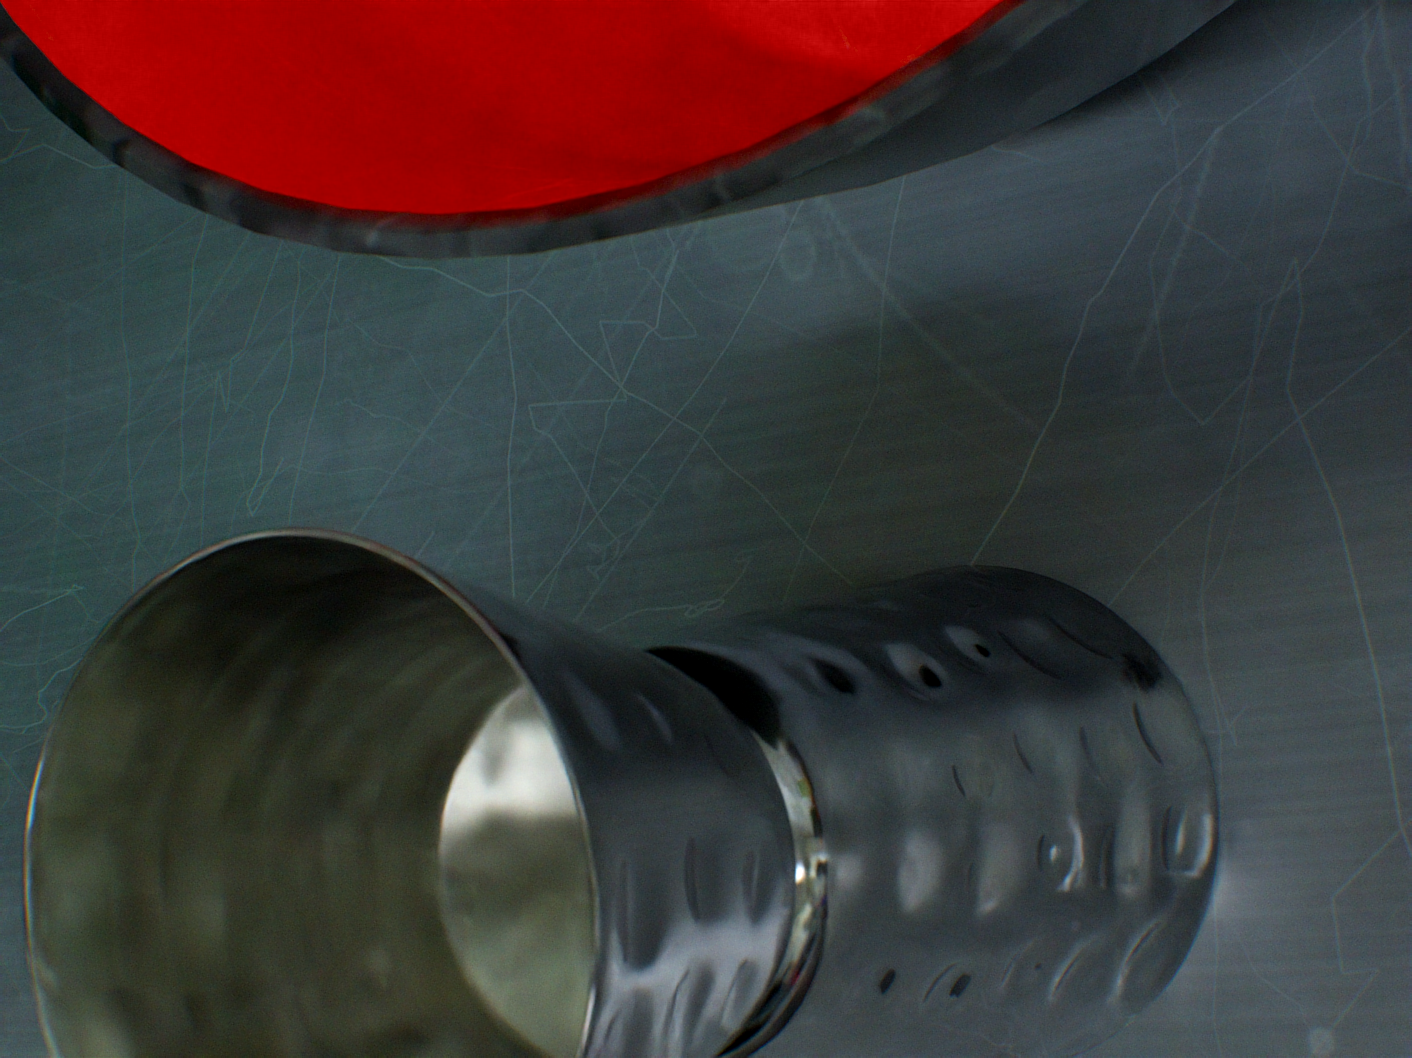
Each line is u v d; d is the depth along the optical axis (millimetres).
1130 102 199
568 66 193
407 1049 153
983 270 206
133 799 144
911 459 209
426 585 139
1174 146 197
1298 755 188
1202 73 196
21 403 274
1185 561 194
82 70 164
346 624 145
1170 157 197
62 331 270
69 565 268
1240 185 193
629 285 227
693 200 132
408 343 241
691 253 223
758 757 147
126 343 264
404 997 157
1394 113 186
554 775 158
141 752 143
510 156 171
